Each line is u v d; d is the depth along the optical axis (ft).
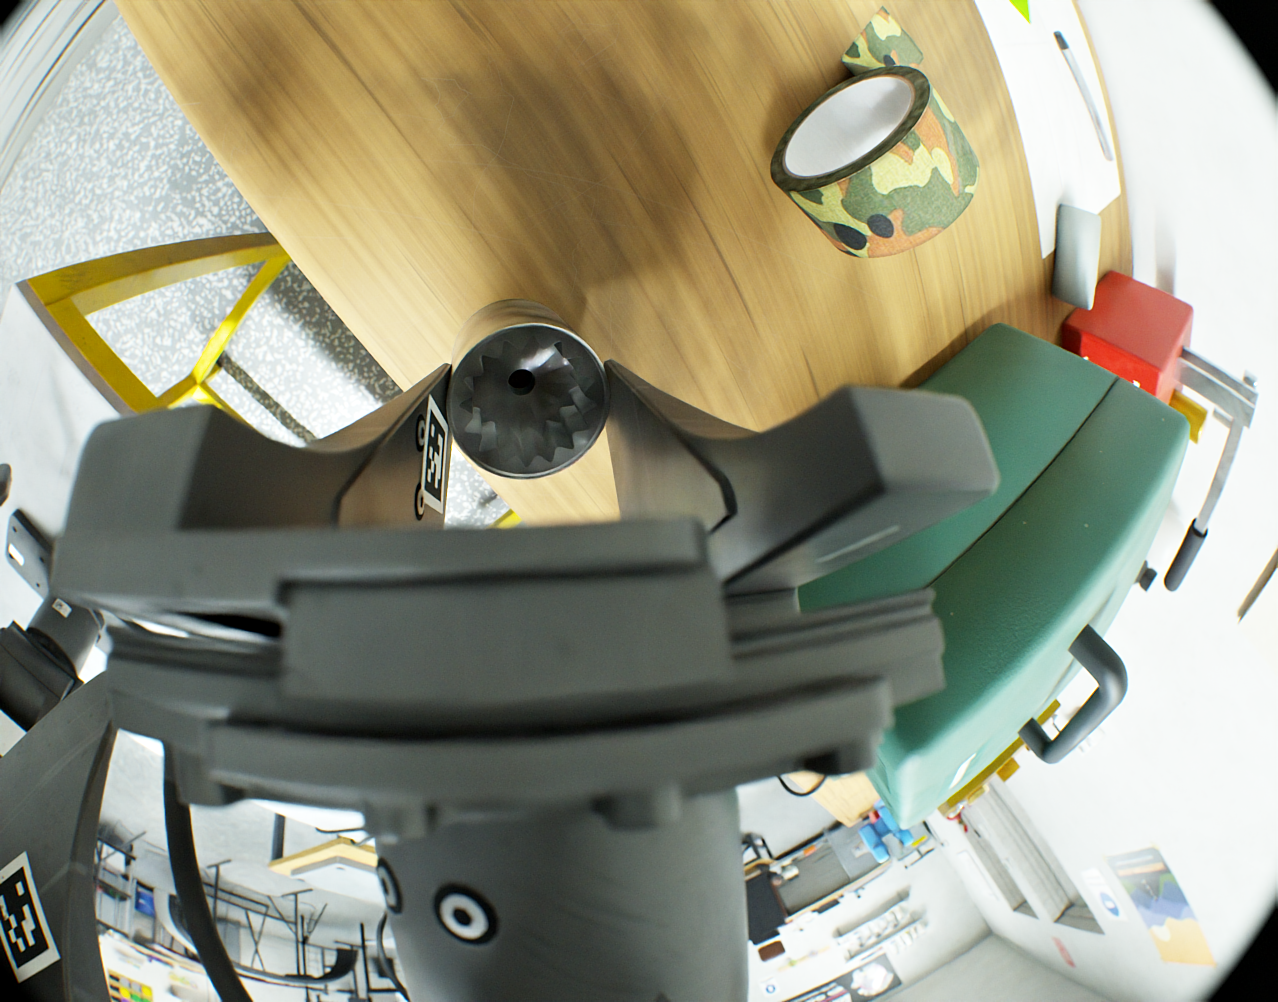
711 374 0.639
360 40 0.301
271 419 3.043
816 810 13.097
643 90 0.421
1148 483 0.355
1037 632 0.378
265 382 2.893
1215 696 0.822
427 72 0.350
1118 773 1.791
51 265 1.553
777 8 0.376
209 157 1.895
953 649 0.432
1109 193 0.638
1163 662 1.267
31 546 0.576
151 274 0.883
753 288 0.589
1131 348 0.624
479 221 0.460
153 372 2.473
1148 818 1.352
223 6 0.195
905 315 0.675
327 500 0.181
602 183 0.473
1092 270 0.607
